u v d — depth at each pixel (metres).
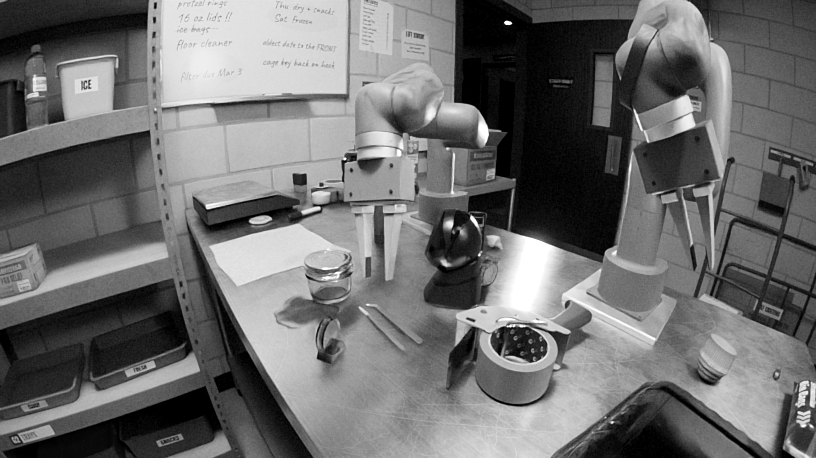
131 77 0.886
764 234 1.369
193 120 1.105
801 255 1.139
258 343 0.457
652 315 0.490
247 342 0.474
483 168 1.762
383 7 1.509
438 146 0.900
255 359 0.453
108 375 0.743
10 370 0.601
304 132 1.447
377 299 0.590
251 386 1.207
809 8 0.676
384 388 0.390
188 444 0.998
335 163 1.603
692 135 0.276
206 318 1.340
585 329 0.492
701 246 1.779
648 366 0.391
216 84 1.112
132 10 0.765
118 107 0.886
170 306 1.212
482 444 0.310
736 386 0.309
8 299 0.473
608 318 0.501
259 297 0.580
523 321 0.405
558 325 0.401
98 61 0.544
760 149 1.298
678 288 1.964
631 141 2.069
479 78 5.914
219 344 1.410
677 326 0.472
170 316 1.112
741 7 1.106
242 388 1.190
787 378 0.280
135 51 0.864
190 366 0.927
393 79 0.552
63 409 0.618
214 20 1.018
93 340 0.870
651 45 0.269
